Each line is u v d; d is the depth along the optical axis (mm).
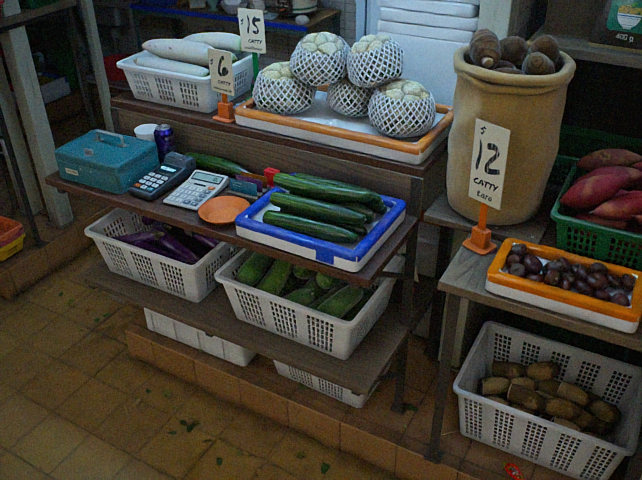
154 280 2018
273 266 1862
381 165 1643
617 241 1402
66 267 3037
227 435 2188
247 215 1589
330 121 1722
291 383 2187
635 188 1473
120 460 2103
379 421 2042
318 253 1481
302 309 1683
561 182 1791
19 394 2354
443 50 1785
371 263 1493
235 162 1892
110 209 3236
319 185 1524
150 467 2079
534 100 1393
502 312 2393
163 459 2106
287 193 1562
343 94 1754
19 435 2192
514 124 1413
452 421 2036
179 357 2327
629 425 1799
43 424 2233
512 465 1868
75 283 2929
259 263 1846
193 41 1899
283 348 1802
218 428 2214
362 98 1746
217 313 1935
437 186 2016
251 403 2241
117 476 2050
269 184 1805
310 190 1530
